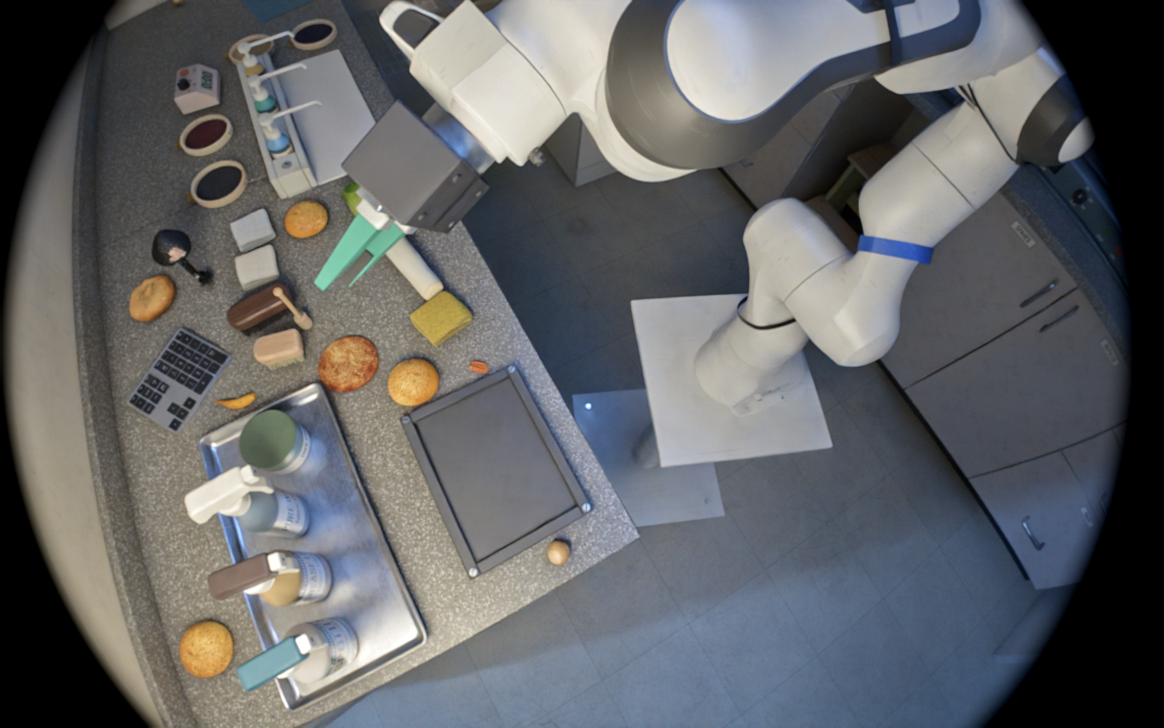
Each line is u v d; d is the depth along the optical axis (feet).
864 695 4.472
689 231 6.759
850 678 4.542
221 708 1.799
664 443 2.900
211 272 2.672
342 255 1.077
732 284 6.439
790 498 5.305
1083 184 3.273
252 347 2.503
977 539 5.210
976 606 4.879
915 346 5.205
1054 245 3.376
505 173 6.962
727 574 4.930
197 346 2.443
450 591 2.099
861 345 1.912
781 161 5.857
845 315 1.923
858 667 4.590
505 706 4.293
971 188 1.581
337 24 3.698
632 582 4.843
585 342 5.928
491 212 6.652
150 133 3.106
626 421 5.505
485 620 2.061
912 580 4.987
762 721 4.350
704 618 4.738
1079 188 3.324
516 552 2.135
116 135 3.090
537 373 2.559
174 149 3.050
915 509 5.329
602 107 0.987
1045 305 3.730
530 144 1.074
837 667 4.586
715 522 5.147
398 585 2.077
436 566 2.138
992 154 1.487
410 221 0.986
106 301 2.545
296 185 2.885
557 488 2.302
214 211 2.852
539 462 2.347
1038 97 1.159
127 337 2.466
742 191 7.033
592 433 5.419
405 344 2.575
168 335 2.491
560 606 4.704
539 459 2.353
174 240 2.253
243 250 2.731
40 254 2.121
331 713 3.013
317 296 2.656
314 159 3.044
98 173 2.936
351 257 1.076
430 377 2.414
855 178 6.056
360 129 3.177
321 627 1.729
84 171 2.765
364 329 2.594
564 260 6.408
